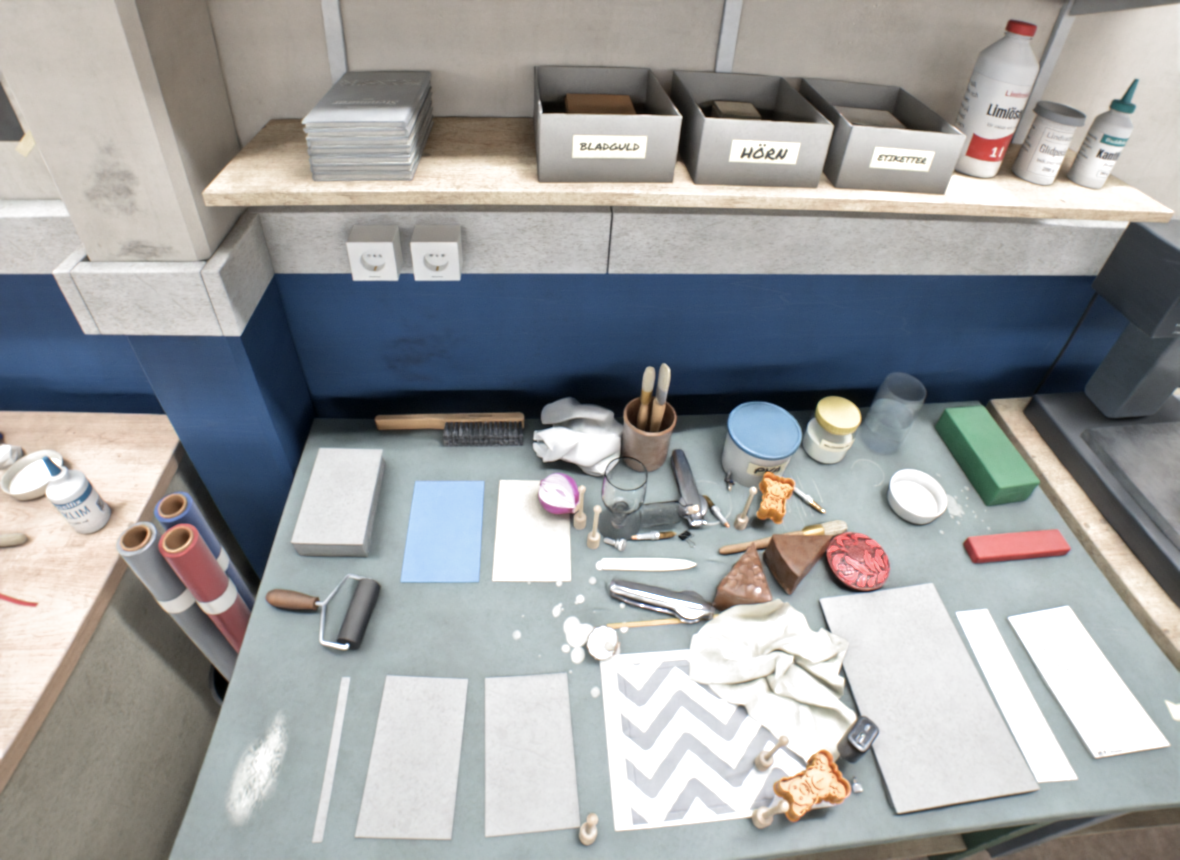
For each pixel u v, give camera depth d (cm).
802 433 124.2
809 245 107.0
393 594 92.0
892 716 78.6
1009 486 106.5
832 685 81.7
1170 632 89.8
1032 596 94.7
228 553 131.9
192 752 110.9
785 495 103.5
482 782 71.6
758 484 111.5
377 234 96.1
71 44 65.0
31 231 93.0
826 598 93.5
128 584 95.6
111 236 80.3
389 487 108.4
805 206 79.4
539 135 73.5
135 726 94.9
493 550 99.8
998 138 84.2
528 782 71.9
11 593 85.2
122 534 83.9
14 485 99.2
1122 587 97.3
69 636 81.1
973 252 110.8
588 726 78.1
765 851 66.8
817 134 76.1
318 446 114.5
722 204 78.4
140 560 82.6
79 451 107.8
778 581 96.3
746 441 108.7
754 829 68.6
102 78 67.7
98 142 72.2
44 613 83.3
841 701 81.4
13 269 97.0
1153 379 113.4
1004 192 85.0
